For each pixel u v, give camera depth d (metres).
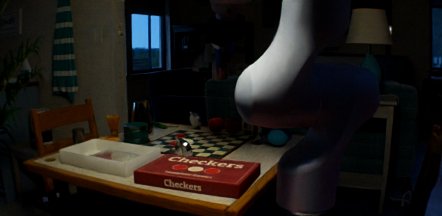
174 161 1.084
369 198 2.646
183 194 0.929
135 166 1.082
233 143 1.408
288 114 0.586
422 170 1.093
